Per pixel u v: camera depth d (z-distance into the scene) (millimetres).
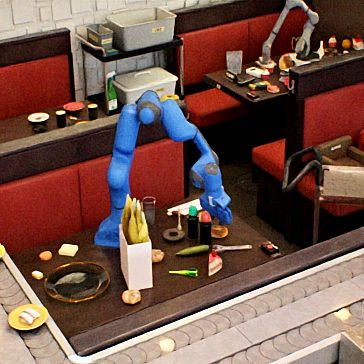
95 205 4652
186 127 3896
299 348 2794
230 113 6631
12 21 6177
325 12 7130
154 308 2994
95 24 6425
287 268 3194
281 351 2783
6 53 6073
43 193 4456
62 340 2880
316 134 5378
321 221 5329
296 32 7227
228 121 6735
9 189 4353
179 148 4833
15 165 4359
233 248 4033
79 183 4554
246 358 2762
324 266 3229
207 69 6868
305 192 5400
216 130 6701
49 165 4462
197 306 3000
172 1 6822
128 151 3955
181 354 2782
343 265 3239
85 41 6194
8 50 6073
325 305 2999
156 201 4864
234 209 6137
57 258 4039
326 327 2891
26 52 6149
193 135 3940
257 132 6322
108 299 3707
